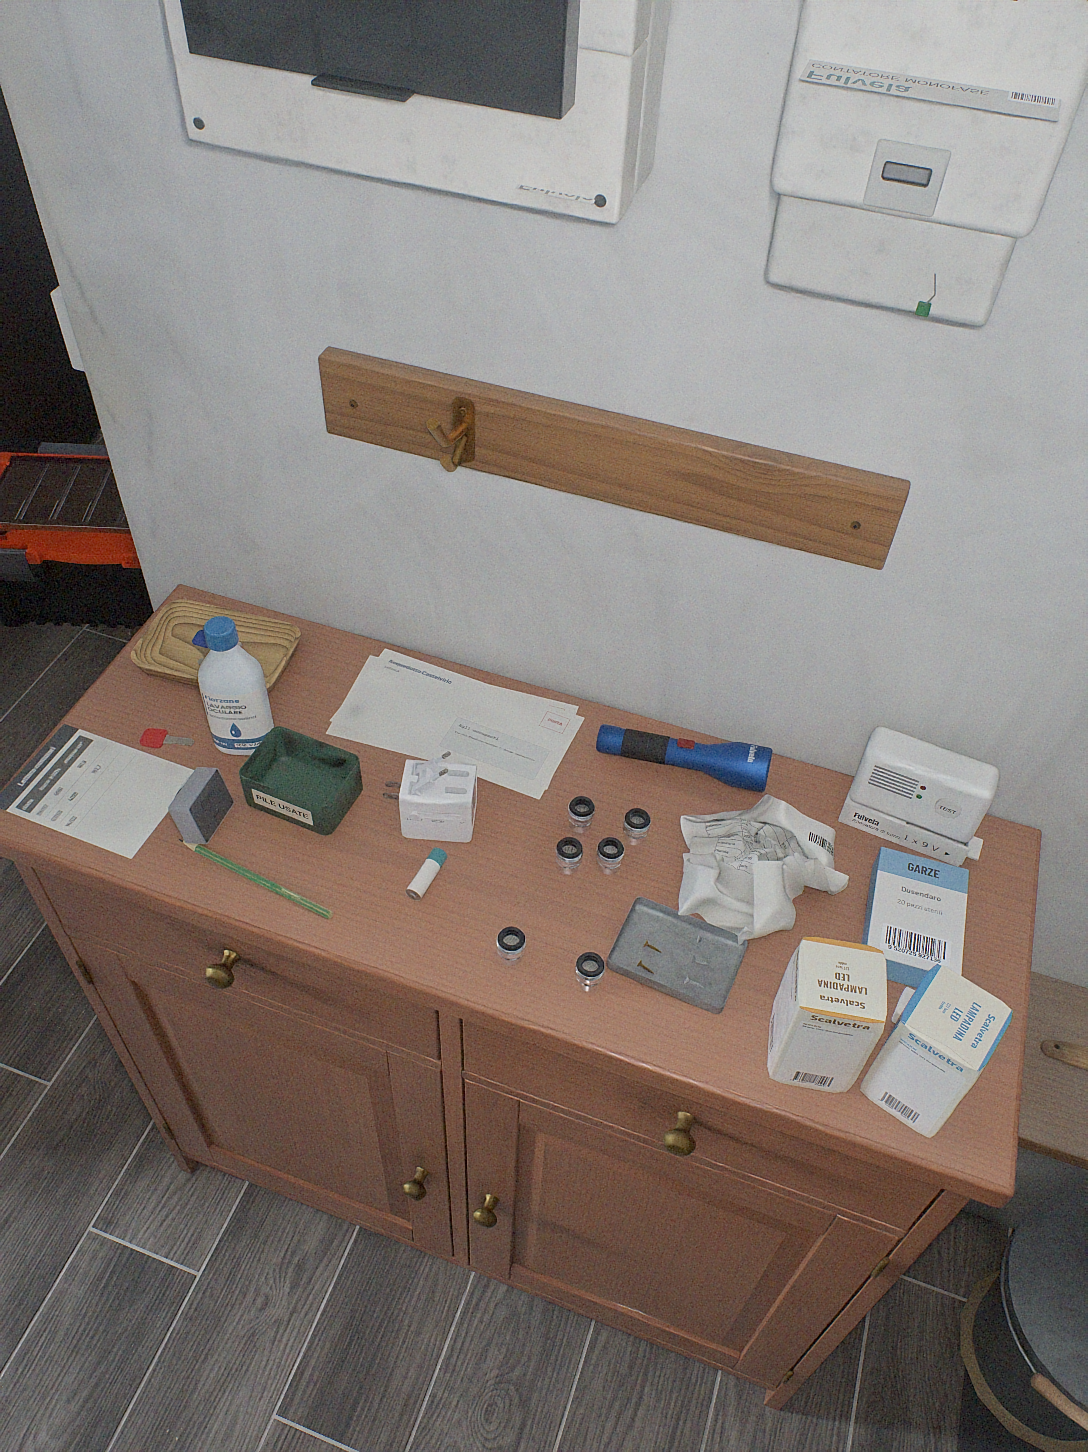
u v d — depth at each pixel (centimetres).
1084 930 113.7
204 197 88.6
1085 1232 137.9
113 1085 173.1
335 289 90.6
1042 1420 141.1
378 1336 151.7
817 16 59.7
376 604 115.6
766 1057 89.0
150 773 105.4
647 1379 149.4
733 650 103.7
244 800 103.8
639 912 97.2
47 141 90.3
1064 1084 112.5
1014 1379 140.5
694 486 89.8
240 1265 157.0
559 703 112.9
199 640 116.0
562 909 97.3
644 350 85.3
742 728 110.3
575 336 86.5
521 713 111.6
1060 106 58.8
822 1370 150.8
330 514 108.4
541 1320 153.7
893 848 102.6
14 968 185.5
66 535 215.8
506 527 102.2
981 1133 85.6
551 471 93.6
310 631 118.4
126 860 99.1
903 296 69.6
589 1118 102.9
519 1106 106.9
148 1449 142.5
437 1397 147.3
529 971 93.3
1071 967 118.5
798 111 63.2
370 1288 155.6
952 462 83.2
